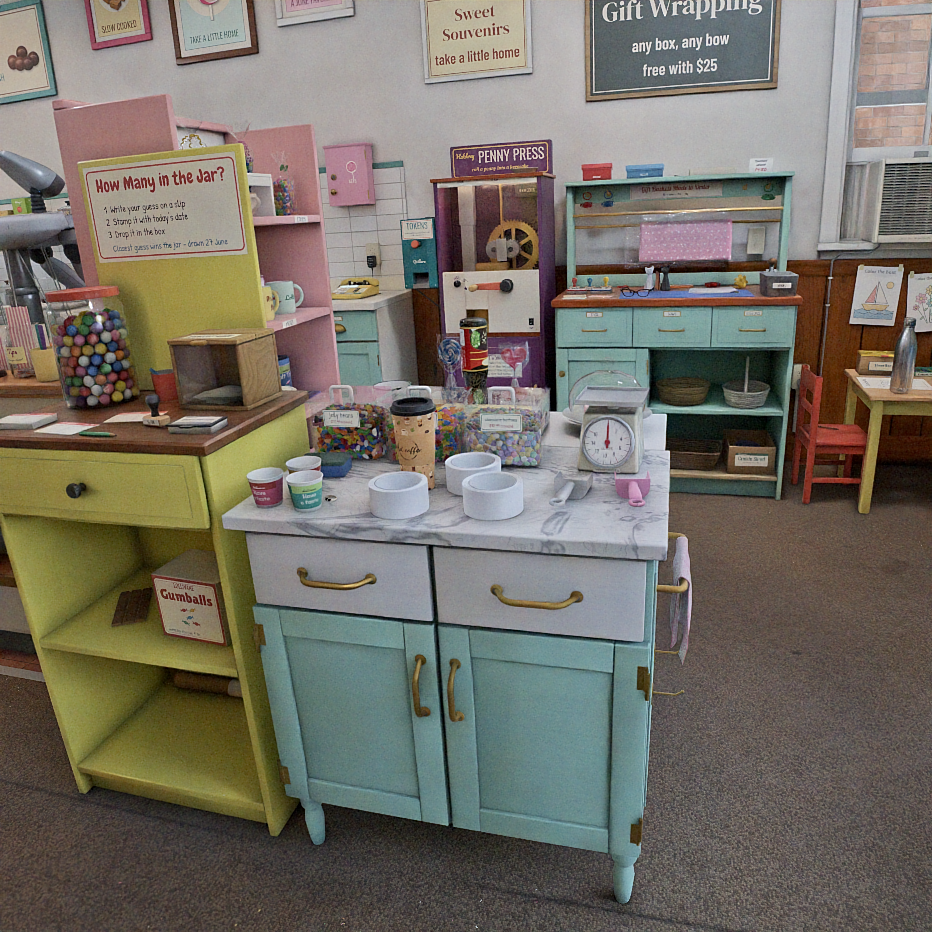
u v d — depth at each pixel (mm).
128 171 1533
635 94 3342
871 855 1436
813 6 3050
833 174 3229
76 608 1678
